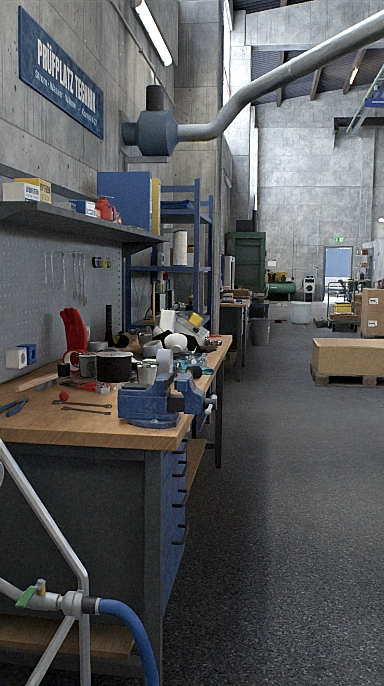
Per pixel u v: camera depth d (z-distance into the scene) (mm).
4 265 2180
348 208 22997
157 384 1663
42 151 2610
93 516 1748
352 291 18762
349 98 22494
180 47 5948
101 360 2302
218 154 6073
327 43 2957
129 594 1764
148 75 4758
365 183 22647
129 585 1760
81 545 1765
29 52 2398
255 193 22968
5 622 1907
